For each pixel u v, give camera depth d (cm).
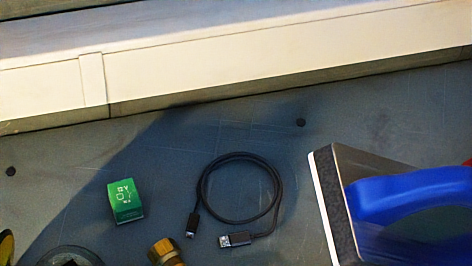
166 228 121.5
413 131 128.7
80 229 121.0
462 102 130.9
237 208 123.0
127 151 126.0
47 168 124.6
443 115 129.9
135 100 126.5
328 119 129.1
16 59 107.7
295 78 129.8
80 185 123.7
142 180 124.3
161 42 110.2
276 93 130.6
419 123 129.2
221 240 120.3
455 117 129.8
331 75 130.9
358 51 118.6
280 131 128.0
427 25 117.3
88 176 124.3
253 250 120.5
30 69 109.0
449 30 118.9
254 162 125.9
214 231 121.5
